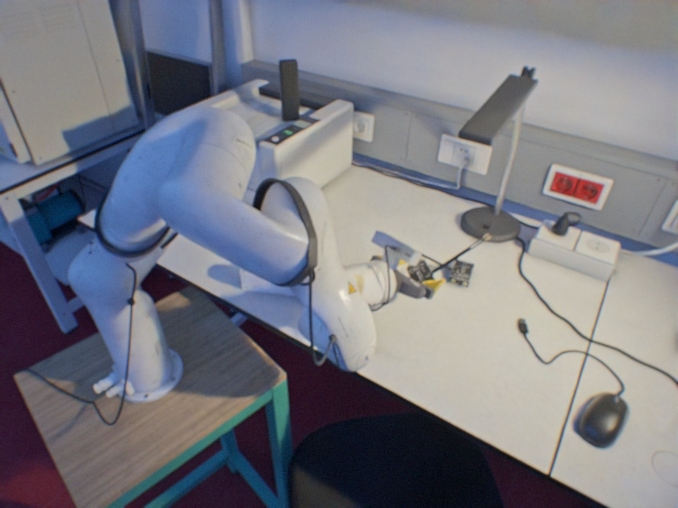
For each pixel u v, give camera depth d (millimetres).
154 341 797
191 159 487
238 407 837
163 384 859
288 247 508
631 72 997
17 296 2252
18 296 2252
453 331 920
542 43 1065
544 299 994
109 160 2336
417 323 936
